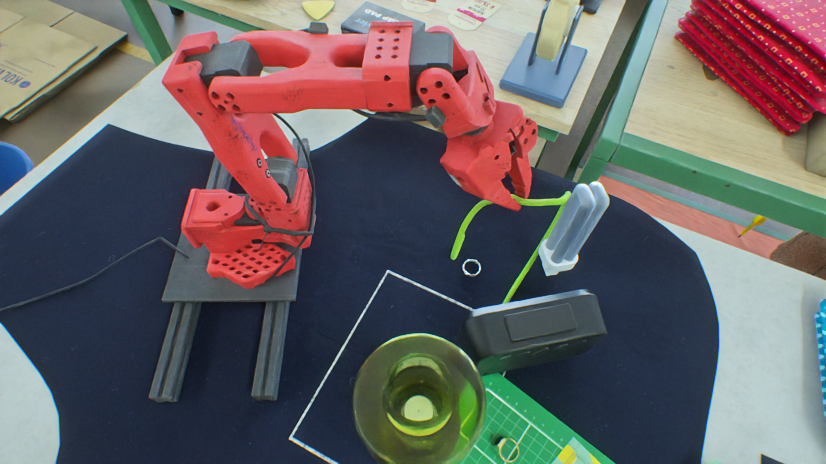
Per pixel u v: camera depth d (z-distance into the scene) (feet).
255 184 1.218
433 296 1.683
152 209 1.866
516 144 1.148
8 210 1.852
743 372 1.556
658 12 2.512
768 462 1.411
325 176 1.967
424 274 1.729
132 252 1.665
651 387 1.522
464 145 1.132
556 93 1.994
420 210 1.882
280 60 1.069
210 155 2.018
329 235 1.813
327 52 0.992
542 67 2.083
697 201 5.014
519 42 2.257
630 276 1.736
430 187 1.944
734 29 2.106
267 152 1.350
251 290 1.591
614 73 3.626
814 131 1.992
